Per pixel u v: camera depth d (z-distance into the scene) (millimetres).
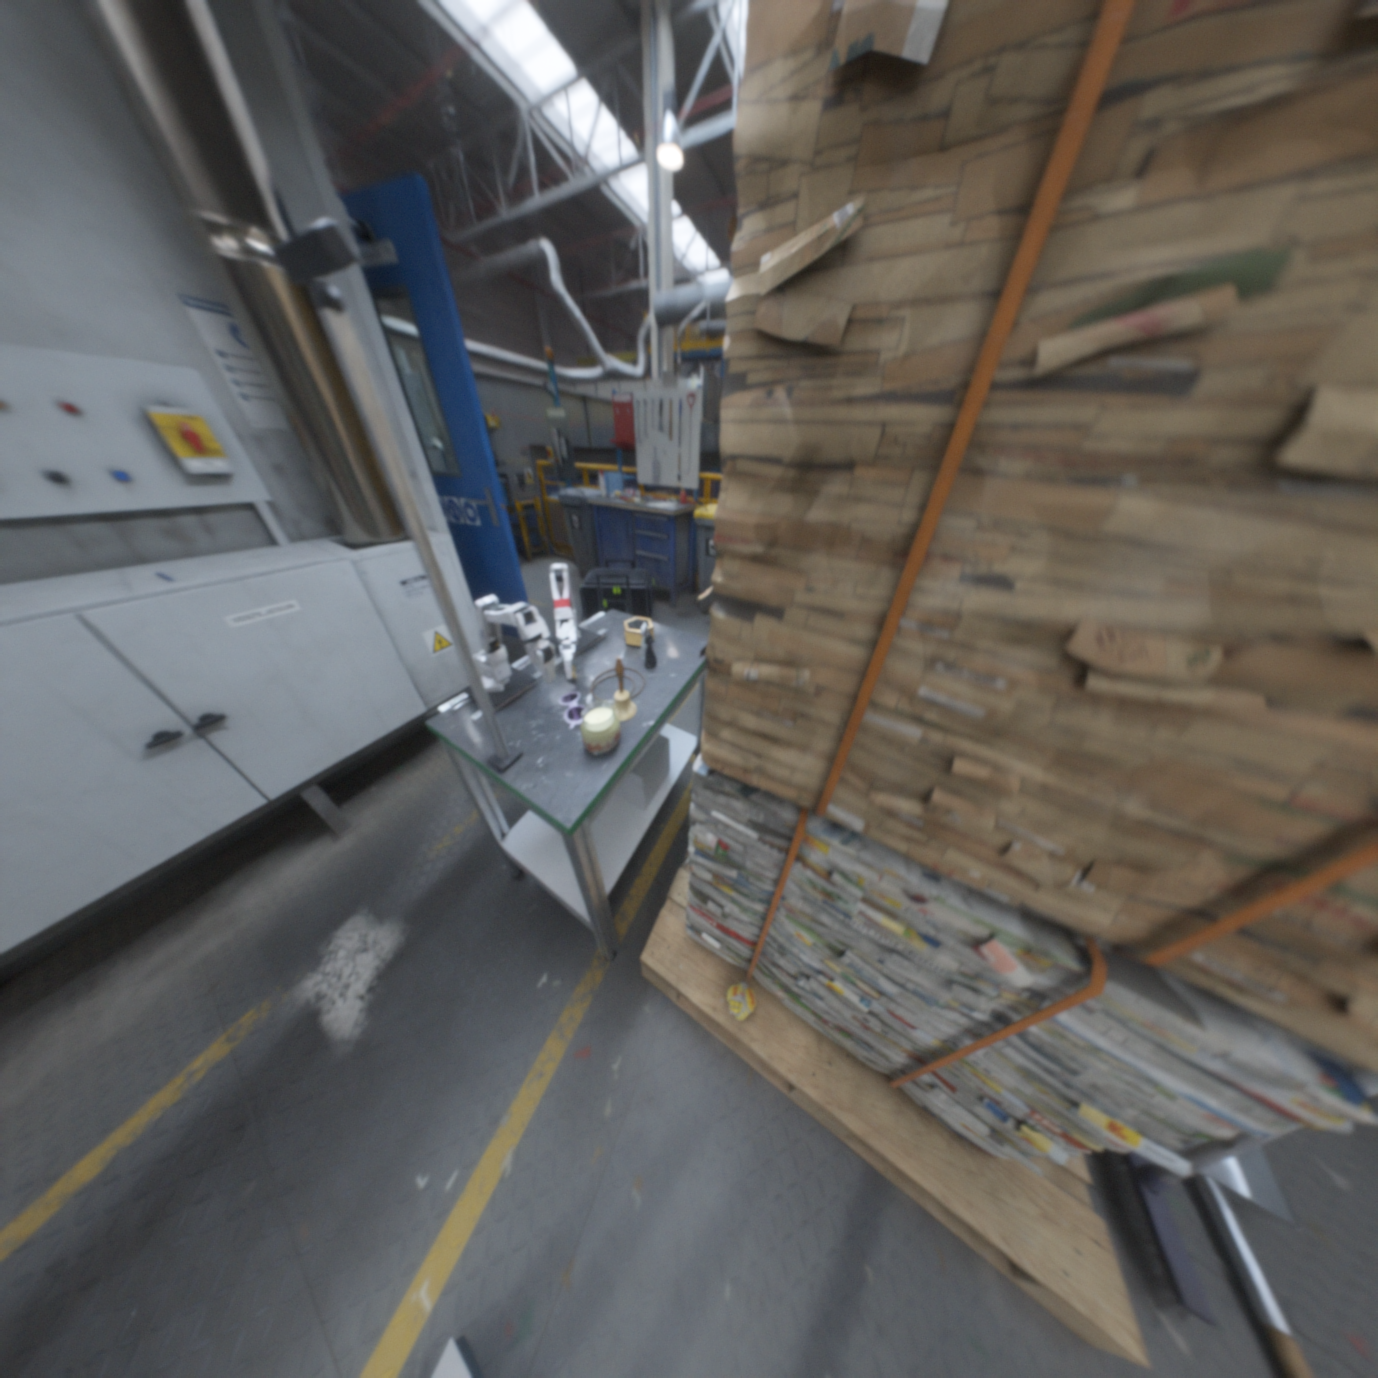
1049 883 355
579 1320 602
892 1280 642
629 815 1198
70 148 773
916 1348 591
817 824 524
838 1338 596
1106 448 214
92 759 789
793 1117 805
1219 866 284
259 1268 625
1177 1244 615
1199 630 226
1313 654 210
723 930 836
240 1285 611
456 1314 601
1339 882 254
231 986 950
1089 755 294
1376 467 165
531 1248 656
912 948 504
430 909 1137
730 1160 751
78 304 820
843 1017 713
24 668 695
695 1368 572
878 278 230
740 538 359
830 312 243
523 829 1136
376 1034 888
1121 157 171
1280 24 140
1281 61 143
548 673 765
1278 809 249
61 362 798
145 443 918
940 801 374
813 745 447
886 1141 691
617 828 1155
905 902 474
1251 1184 724
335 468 1125
